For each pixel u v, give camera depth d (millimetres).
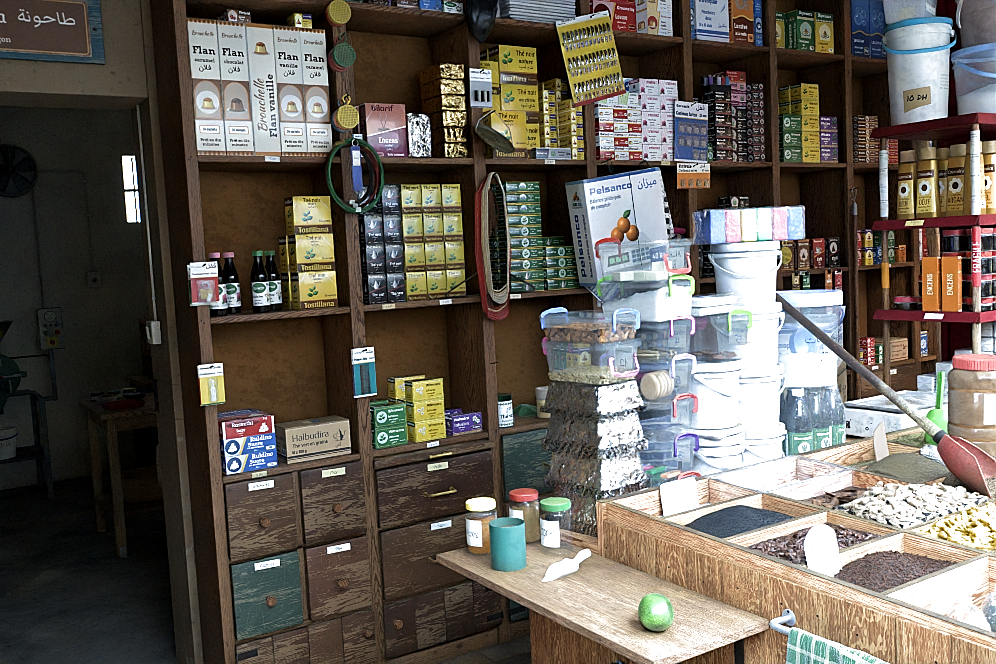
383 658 3412
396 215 3375
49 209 6922
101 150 7096
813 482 2395
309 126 3184
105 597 4452
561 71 3924
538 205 3708
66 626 4110
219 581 3075
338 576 3280
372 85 3622
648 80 3985
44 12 2997
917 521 2021
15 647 3905
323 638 3262
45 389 6961
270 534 3140
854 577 1790
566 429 2416
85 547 5288
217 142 3019
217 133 3018
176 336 3278
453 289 3476
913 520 2026
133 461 7321
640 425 2419
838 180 4758
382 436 3404
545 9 3692
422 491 3446
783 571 1816
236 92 3046
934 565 1866
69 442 7066
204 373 2989
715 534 2066
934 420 2759
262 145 3100
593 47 3789
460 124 3506
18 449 6744
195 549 3329
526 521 2393
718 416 2551
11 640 3983
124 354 7250
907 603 1610
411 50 3705
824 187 4832
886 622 1621
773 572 1837
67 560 5060
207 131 3001
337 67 3178
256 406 3431
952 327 3716
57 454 7025
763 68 4413
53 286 6960
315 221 3230
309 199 3215
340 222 3327
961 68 3592
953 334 3715
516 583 2118
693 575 2015
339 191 3310
